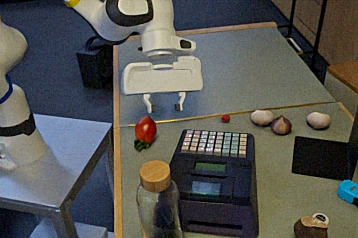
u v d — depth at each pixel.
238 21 3.931
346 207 0.848
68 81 3.158
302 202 0.865
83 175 1.228
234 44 1.487
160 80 0.979
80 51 2.902
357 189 0.851
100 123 1.402
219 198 0.786
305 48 3.409
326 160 0.961
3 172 1.224
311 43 3.300
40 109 2.860
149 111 0.975
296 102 1.167
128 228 0.832
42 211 1.137
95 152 1.288
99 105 2.865
